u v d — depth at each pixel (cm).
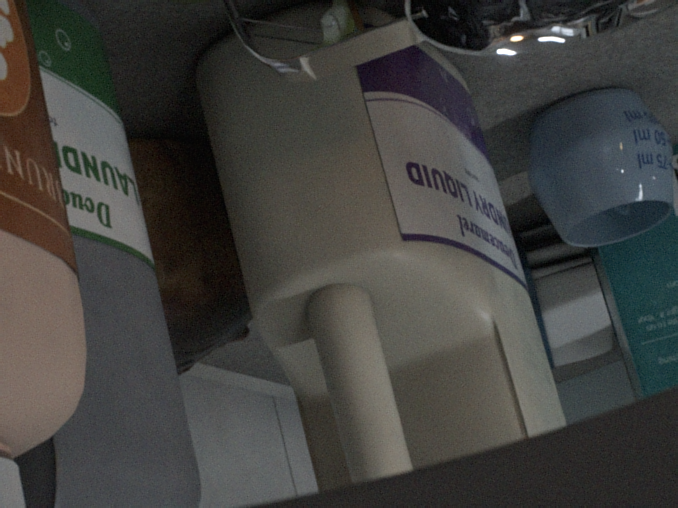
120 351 60.4
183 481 61.2
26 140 43.6
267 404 120.5
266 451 118.0
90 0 68.6
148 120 79.4
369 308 69.5
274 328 71.5
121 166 65.3
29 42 46.1
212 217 80.2
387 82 72.3
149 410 60.6
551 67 85.0
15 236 41.5
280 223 70.1
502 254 76.6
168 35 72.7
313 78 58.7
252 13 72.7
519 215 102.8
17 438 41.4
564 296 109.8
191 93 78.0
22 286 41.1
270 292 70.0
